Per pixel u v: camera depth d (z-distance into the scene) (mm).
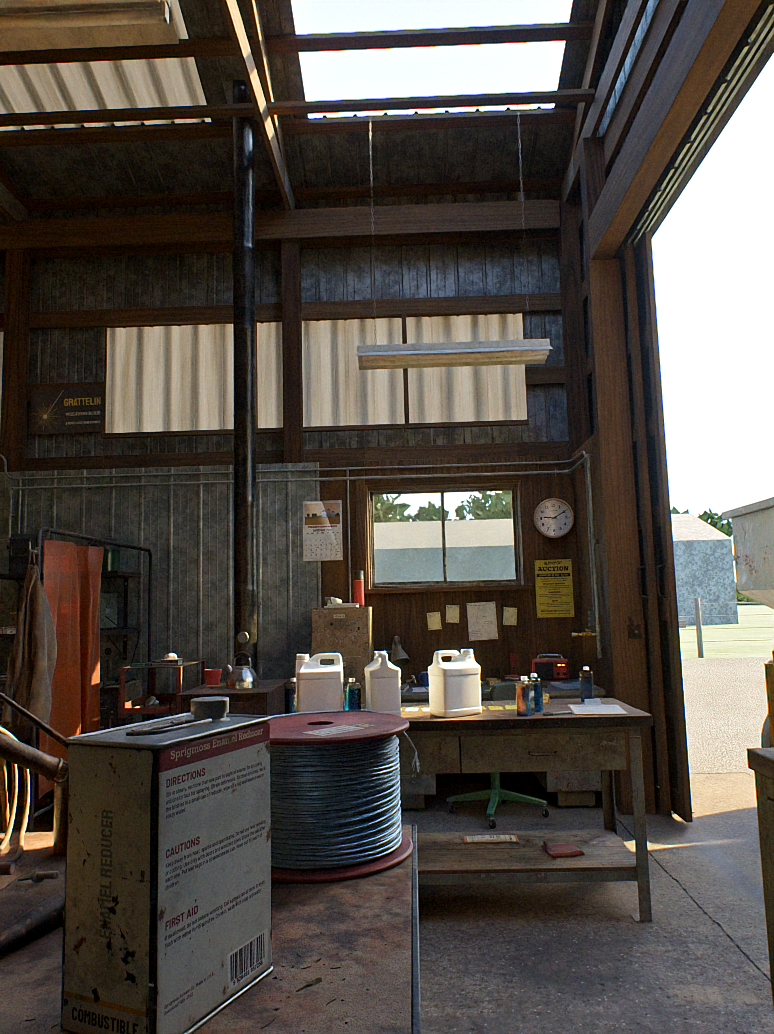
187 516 5954
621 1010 2511
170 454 6173
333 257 6374
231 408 6245
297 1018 662
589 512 5389
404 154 6089
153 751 771
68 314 6335
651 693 4848
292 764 1024
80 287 6401
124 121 5320
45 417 6235
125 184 6305
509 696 4702
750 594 5086
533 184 6329
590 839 3598
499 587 5798
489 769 3286
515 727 3247
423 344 4977
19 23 2460
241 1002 692
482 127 5881
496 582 6006
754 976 2711
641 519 4952
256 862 740
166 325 6342
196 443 6218
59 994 715
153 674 5371
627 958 2872
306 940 817
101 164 6147
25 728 5243
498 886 3634
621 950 2939
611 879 3218
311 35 5200
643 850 3223
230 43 5219
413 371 6241
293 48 5258
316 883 984
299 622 5835
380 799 1058
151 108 5233
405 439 6195
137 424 6251
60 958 790
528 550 5839
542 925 3185
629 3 4353
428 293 6334
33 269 6430
